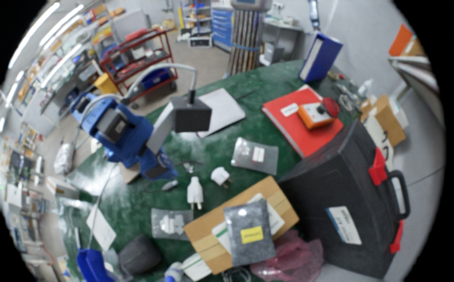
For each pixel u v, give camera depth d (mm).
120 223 279
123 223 280
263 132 406
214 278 225
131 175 331
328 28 733
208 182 341
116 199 310
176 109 129
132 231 273
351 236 107
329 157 131
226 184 339
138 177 344
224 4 1656
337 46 346
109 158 275
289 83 526
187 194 327
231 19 1364
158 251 245
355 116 461
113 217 284
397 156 199
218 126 402
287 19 957
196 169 357
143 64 1200
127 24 1469
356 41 528
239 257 141
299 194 229
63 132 1469
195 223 195
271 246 146
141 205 309
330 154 137
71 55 989
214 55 2086
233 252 146
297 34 1141
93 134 101
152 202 315
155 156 170
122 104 114
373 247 55
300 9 819
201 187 314
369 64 553
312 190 186
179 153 377
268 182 224
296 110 416
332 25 654
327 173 140
